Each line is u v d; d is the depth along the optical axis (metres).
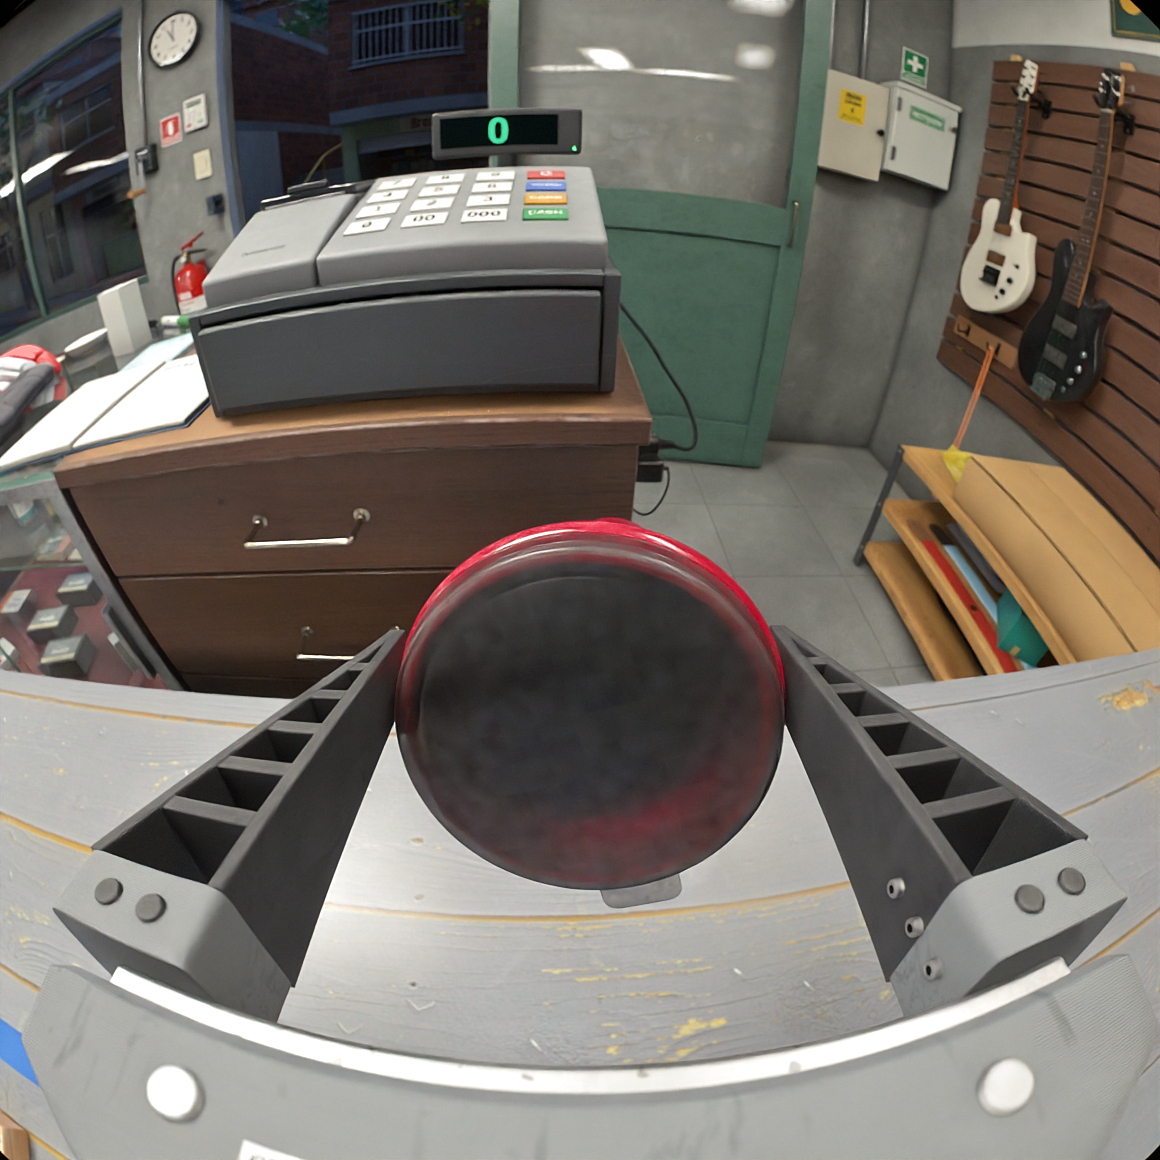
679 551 0.102
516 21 1.068
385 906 0.299
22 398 0.444
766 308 1.714
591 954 0.284
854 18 1.040
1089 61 0.506
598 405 0.382
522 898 0.310
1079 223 0.865
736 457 2.138
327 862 0.077
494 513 0.424
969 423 1.642
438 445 0.372
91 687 0.398
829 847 0.332
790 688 0.110
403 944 0.282
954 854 0.052
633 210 1.521
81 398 0.446
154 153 1.205
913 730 0.081
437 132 0.428
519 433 0.370
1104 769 0.348
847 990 0.255
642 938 0.292
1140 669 0.435
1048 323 1.037
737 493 2.029
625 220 1.548
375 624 0.504
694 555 0.103
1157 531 0.841
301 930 0.064
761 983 0.266
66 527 0.384
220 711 0.398
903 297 1.860
